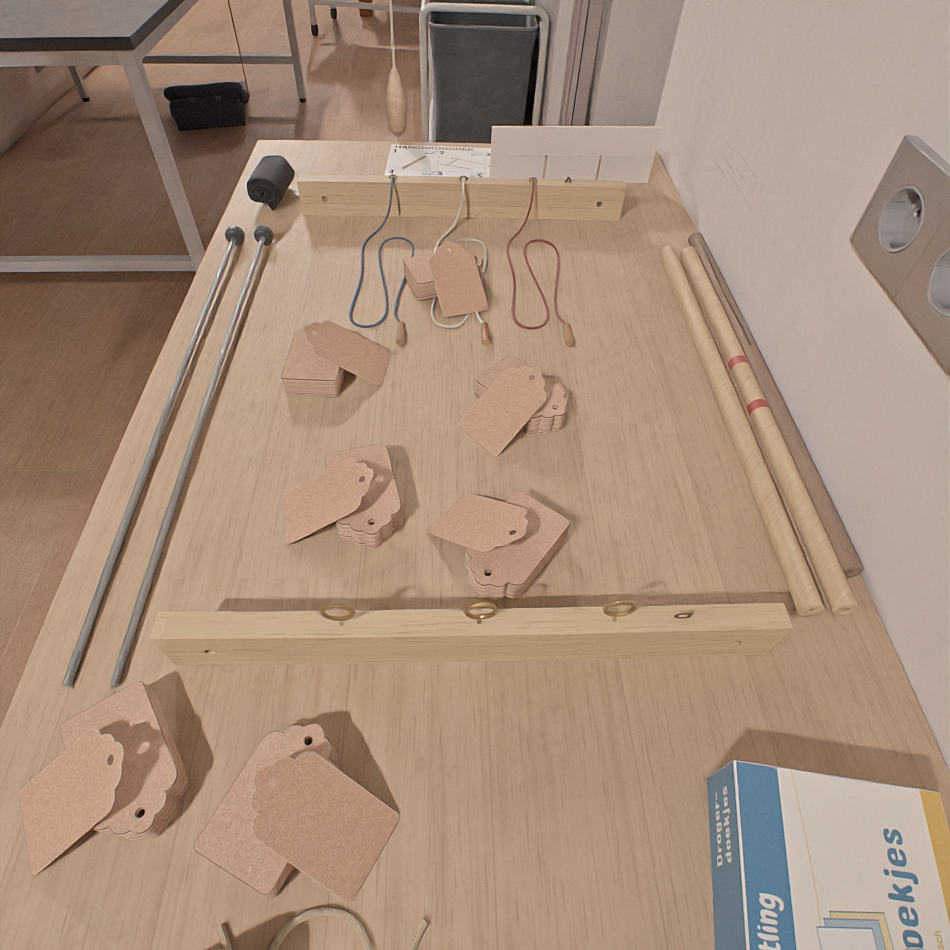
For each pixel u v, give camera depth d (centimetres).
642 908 32.2
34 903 31.0
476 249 71.6
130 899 31.4
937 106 38.0
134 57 141.2
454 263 64.0
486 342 60.4
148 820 32.1
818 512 47.8
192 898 31.6
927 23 38.5
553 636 37.6
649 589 44.4
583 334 62.5
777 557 46.0
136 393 178.9
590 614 38.2
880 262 42.4
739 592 44.5
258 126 296.7
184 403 54.3
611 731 38.0
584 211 75.9
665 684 40.0
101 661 39.4
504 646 38.6
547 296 66.3
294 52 298.3
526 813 35.0
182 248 227.3
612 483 50.4
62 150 275.6
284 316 62.5
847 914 28.5
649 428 54.5
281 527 46.5
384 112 311.9
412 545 46.0
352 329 61.5
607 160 80.8
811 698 39.7
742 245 65.0
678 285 66.3
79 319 199.3
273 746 34.7
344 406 54.8
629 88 180.7
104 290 209.6
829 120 49.4
